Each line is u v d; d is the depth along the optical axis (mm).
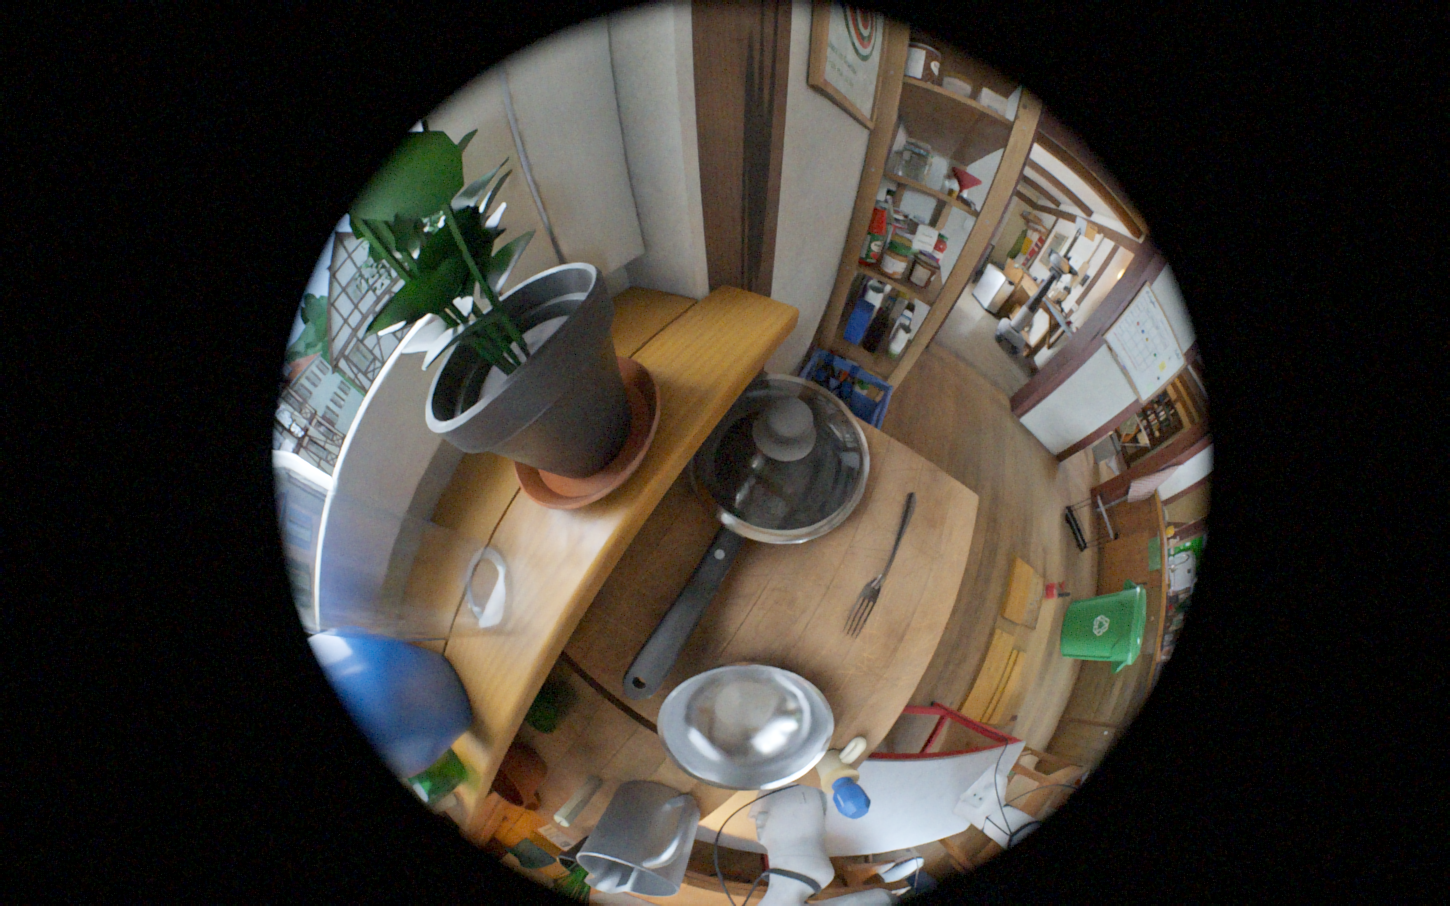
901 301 871
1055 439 1168
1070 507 972
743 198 162
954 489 300
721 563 226
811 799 195
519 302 90
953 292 437
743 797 231
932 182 610
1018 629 758
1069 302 915
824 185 247
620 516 133
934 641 218
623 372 162
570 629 116
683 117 62
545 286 91
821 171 213
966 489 300
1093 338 467
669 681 210
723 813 202
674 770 163
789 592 255
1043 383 1027
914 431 1295
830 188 266
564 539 126
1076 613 583
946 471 1194
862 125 170
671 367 176
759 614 245
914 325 1527
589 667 208
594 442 113
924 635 223
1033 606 794
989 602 873
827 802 205
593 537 128
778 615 245
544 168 57
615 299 222
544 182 66
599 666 210
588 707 195
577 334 66
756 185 159
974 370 1573
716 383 170
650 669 164
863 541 276
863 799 76
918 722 644
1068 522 972
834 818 174
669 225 150
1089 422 789
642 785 137
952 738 540
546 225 96
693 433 157
